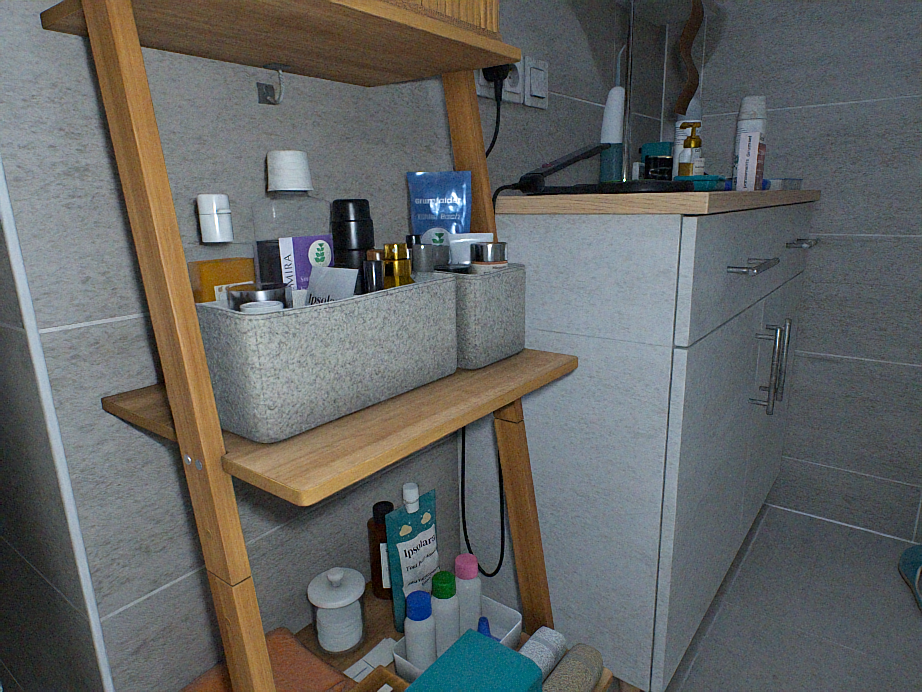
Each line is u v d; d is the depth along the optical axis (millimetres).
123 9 392
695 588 983
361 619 790
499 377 600
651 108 1546
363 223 612
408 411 510
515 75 1028
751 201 870
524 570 773
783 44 1409
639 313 787
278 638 740
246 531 720
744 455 1171
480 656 590
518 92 1029
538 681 575
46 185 509
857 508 1529
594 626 946
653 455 819
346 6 449
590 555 921
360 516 877
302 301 561
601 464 873
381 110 802
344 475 400
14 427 608
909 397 1409
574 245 823
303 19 479
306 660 716
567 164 1000
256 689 445
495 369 628
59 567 620
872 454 1482
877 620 1209
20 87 486
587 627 955
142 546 619
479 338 615
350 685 684
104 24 391
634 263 776
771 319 1205
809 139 1418
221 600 449
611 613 920
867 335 1434
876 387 1446
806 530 1534
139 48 399
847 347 1464
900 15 1271
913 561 1306
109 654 607
